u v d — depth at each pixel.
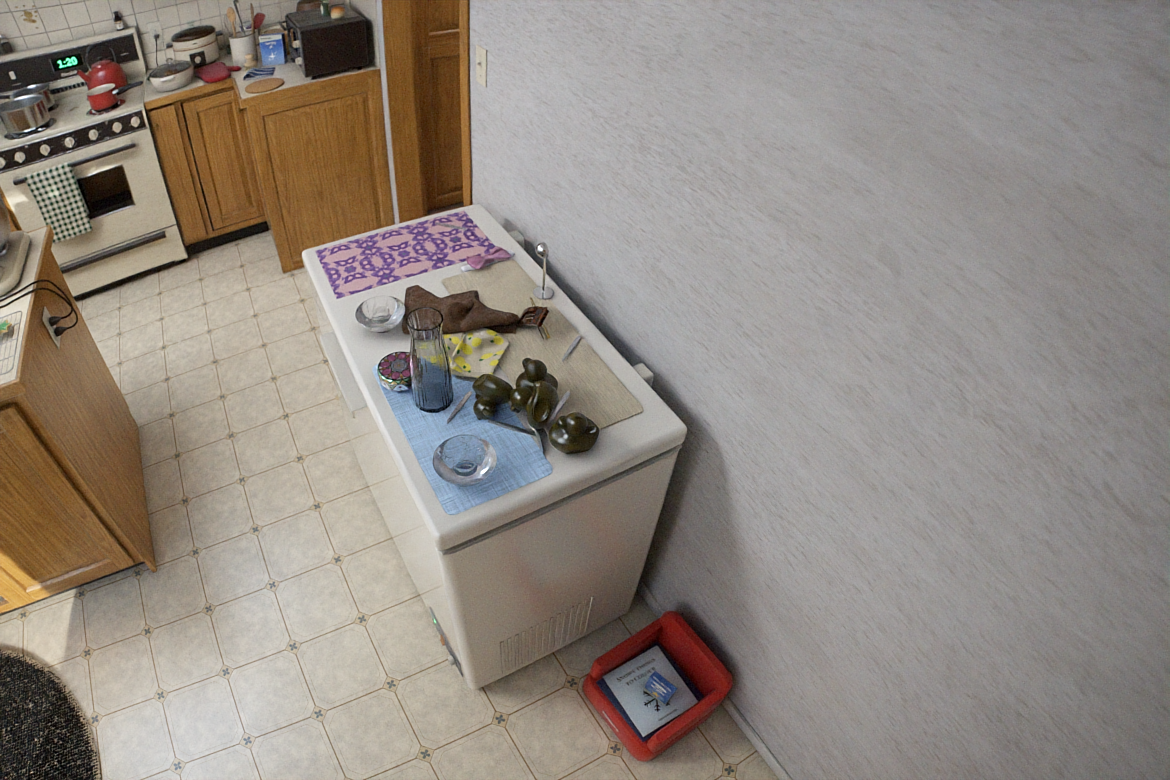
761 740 1.529
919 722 0.980
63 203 2.308
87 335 1.836
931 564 0.886
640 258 1.347
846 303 0.902
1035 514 0.695
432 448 1.174
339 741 1.502
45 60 2.342
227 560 1.858
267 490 2.069
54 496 1.369
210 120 2.611
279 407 2.344
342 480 2.131
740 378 1.185
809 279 0.953
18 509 1.314
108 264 2.685
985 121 0.607
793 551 1.198
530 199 1.710
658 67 1.079
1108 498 0.593
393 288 1.511
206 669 1.586
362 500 2.080
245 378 2.439
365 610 1.798
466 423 1.223
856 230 0.840
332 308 1.446
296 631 1.721
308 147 2.617
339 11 2.377
